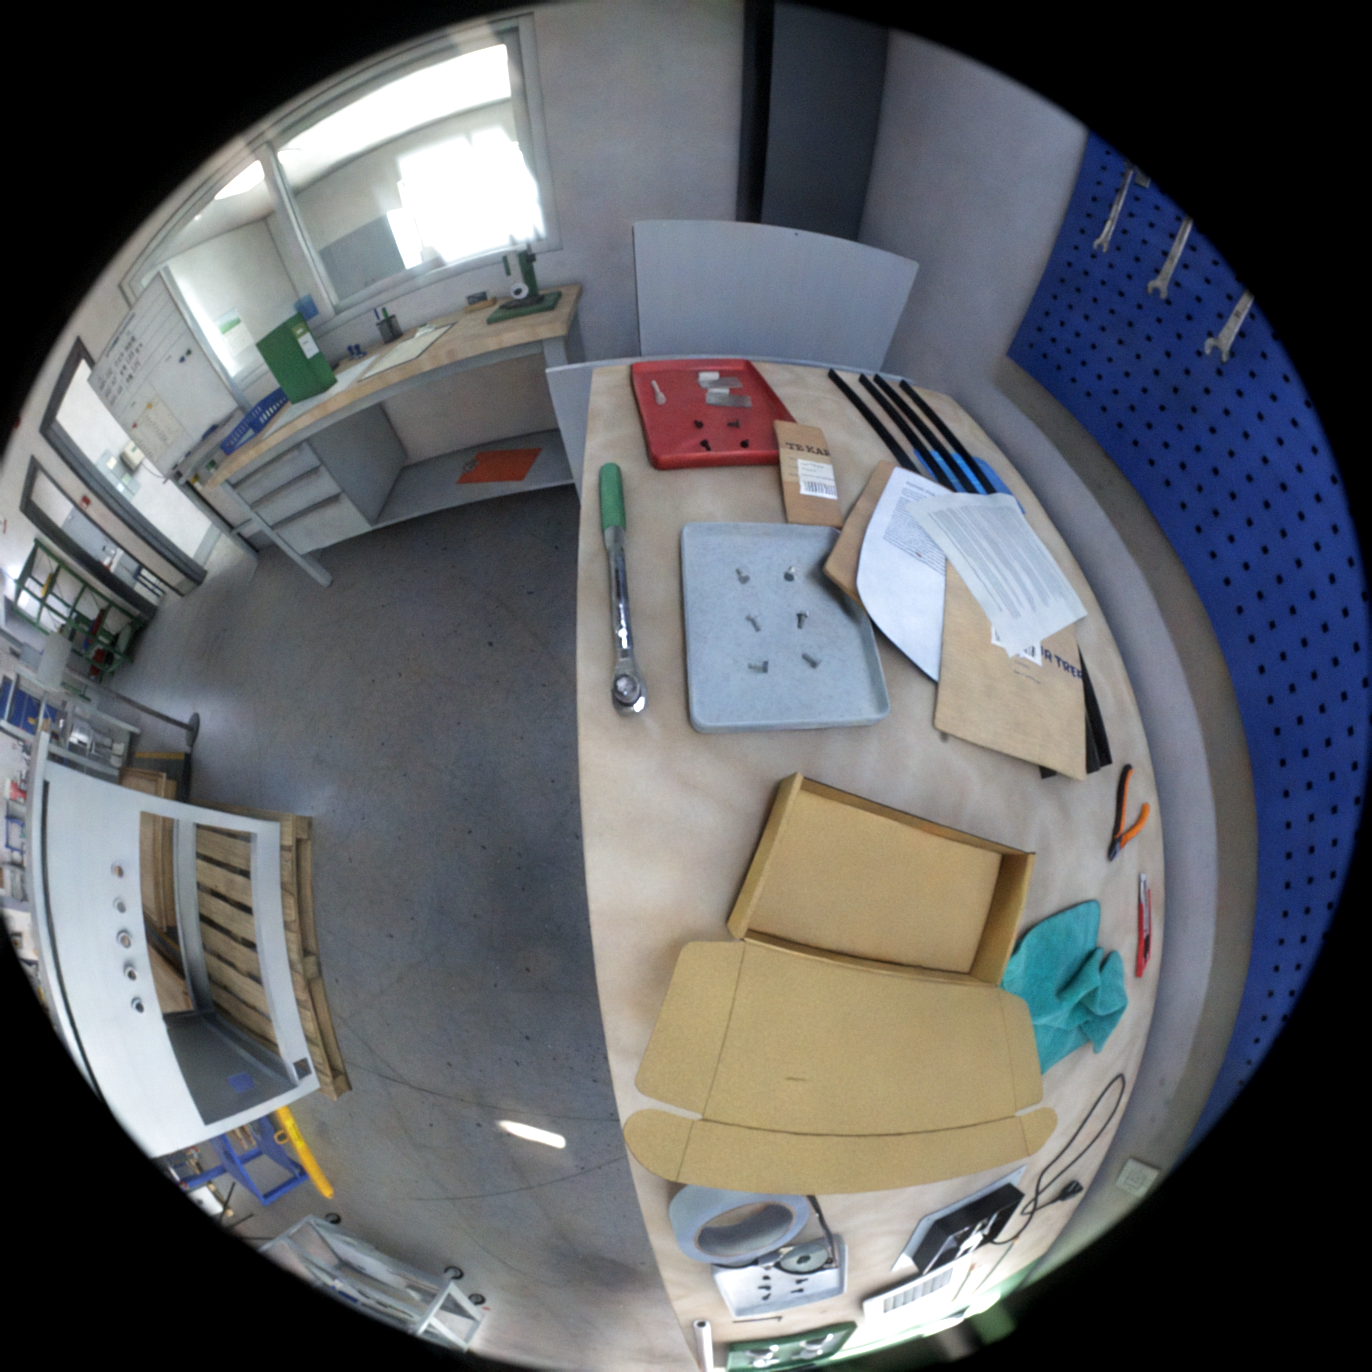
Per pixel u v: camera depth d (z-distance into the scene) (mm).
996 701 293
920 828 263
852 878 254
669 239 408
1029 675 291
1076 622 341
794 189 422
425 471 1443
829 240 382
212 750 1127
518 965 912
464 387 1221
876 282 457
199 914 722
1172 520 184
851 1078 126
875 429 458
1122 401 188
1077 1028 155
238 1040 480
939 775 282
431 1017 817
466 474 1399
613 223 678
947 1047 136
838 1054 140
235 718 1193
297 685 1251
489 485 1361
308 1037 625
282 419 689
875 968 204
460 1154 569
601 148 379
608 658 325
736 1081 126
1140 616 285
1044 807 263
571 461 831
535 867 1026
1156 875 205
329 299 619
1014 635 304
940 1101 102
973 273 315
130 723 1166
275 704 1219
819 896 251
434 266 698
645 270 475
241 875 921
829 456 394
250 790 1069
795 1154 86
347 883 971
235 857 848
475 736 1172
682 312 579
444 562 1443
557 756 1148
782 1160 83
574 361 1157
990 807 269
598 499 396
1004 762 283
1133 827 232
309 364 583
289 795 1074
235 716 1197
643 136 345
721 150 400
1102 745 269
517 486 1347
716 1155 87
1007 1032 135
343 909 933
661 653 326
